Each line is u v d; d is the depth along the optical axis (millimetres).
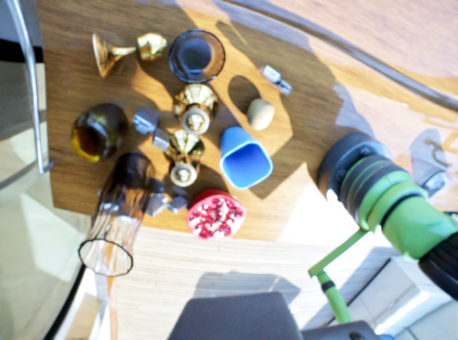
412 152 491
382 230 330
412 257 280
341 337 63
